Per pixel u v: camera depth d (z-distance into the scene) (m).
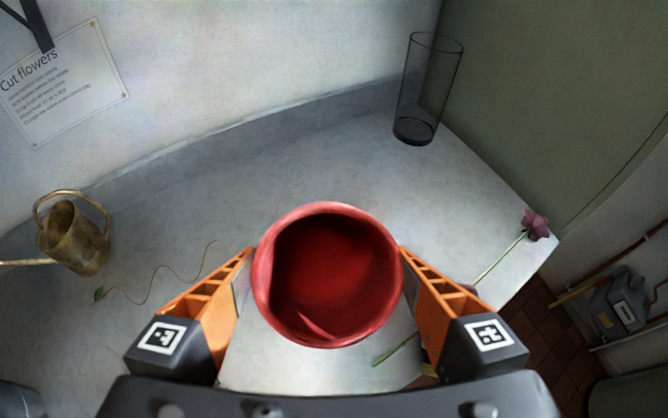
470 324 0.075
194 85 0.417
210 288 0.104
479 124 0.601
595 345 0.962
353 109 0.642
